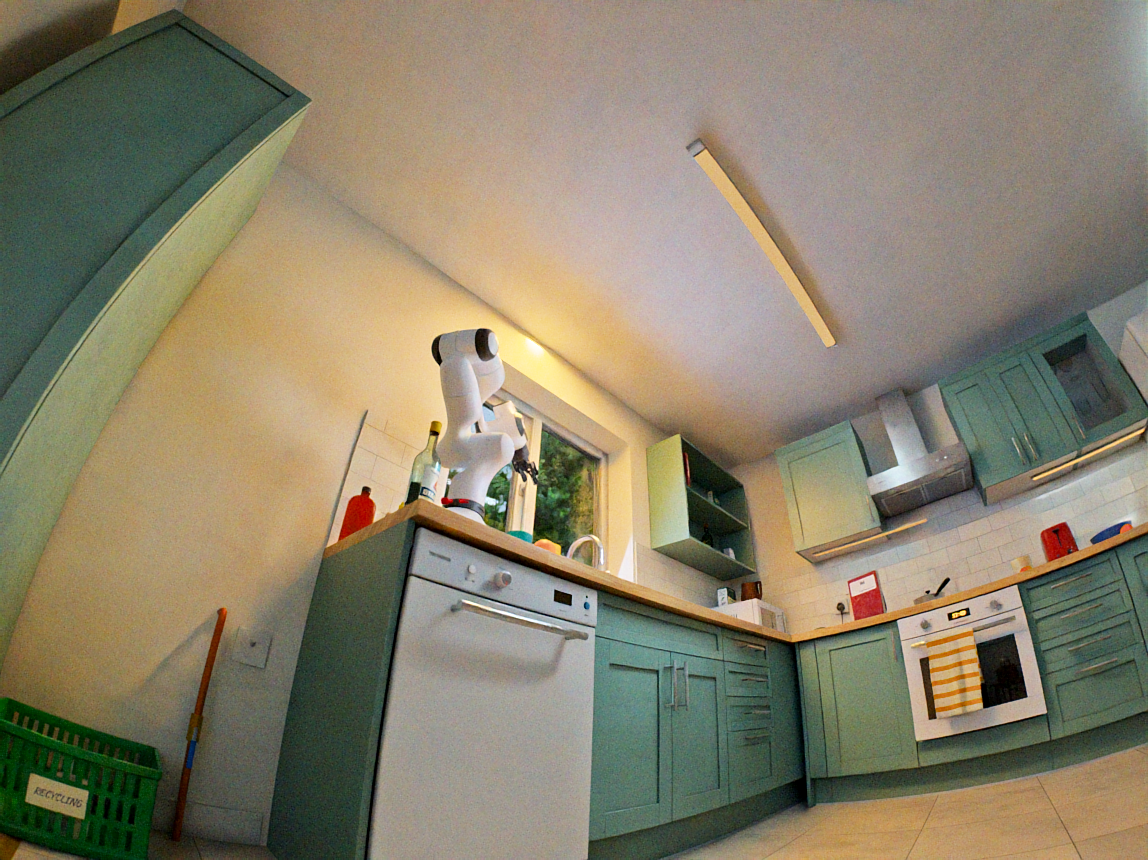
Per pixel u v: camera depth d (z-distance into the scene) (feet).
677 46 4.623
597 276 7.605
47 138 1.972
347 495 4.993
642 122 5.474
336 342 5.641
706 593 9.763
